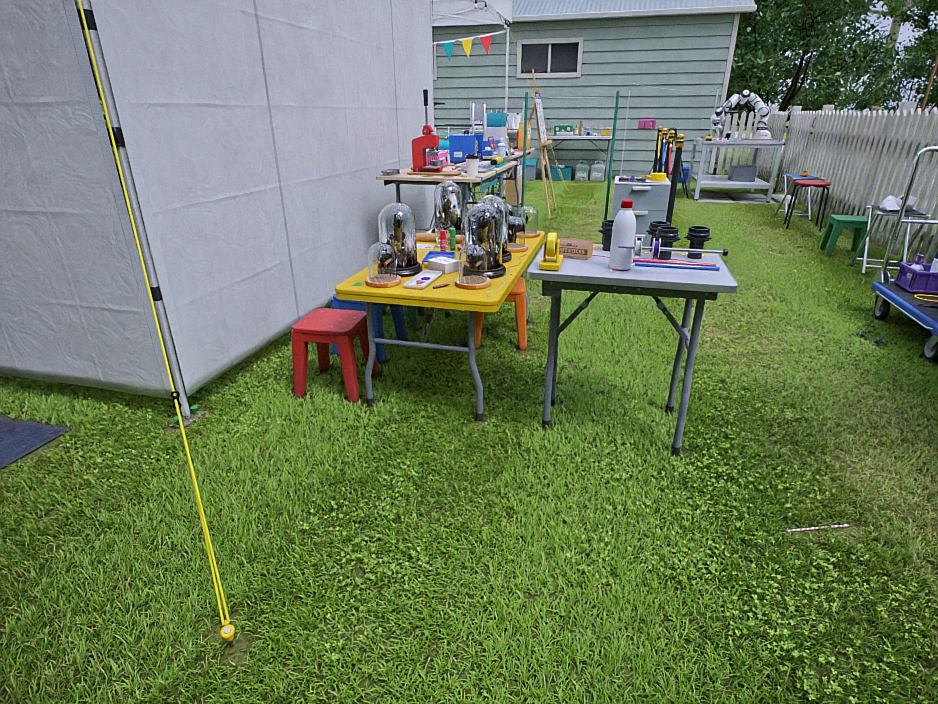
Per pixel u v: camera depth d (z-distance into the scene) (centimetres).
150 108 172.5
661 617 123.7
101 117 160.3
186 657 114.5
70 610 124.7
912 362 250.3
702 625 122.2
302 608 124.0
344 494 162.0
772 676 110.8
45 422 203.6
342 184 297.0
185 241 192.3
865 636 119.4
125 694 108.0
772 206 656.2
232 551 143.3
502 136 525.2
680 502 160.8
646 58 857.0
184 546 142.8
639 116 891.4
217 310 212.0
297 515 156.0
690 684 109.0
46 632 119.6
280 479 171.4
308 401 216.3
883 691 108.2
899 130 429.5
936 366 246.3
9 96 165.8
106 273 183.7
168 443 188.4
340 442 190.4
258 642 118.6
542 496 163.5
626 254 163.0
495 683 108.2
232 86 207.0
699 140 711.3
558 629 120.7
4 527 151.8
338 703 106.3
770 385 229.2
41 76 160.1
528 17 865.0
